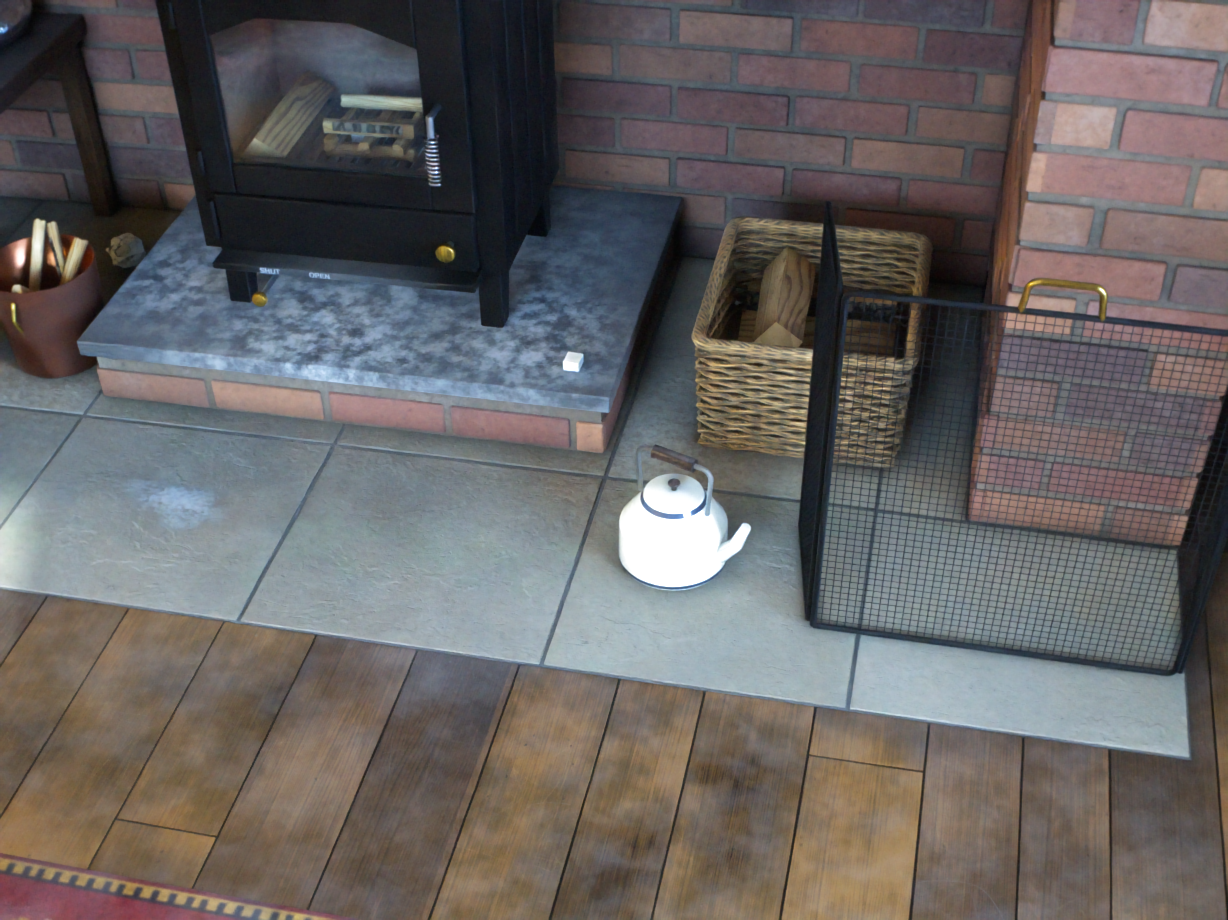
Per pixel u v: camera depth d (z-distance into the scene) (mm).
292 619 2456
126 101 3239
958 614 2331
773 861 2102
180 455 2765
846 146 2967
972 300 3062
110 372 2850
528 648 2397
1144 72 2012
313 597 2491
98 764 2254
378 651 2407
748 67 2897
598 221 3047
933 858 2098
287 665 2390
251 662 2396
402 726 2294
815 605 2376
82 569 2553
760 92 2930
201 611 2474
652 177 3097
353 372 2708
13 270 2950
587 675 2359
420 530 2602
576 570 2521
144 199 3402
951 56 2798
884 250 3094
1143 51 2000
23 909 2065
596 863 2107
